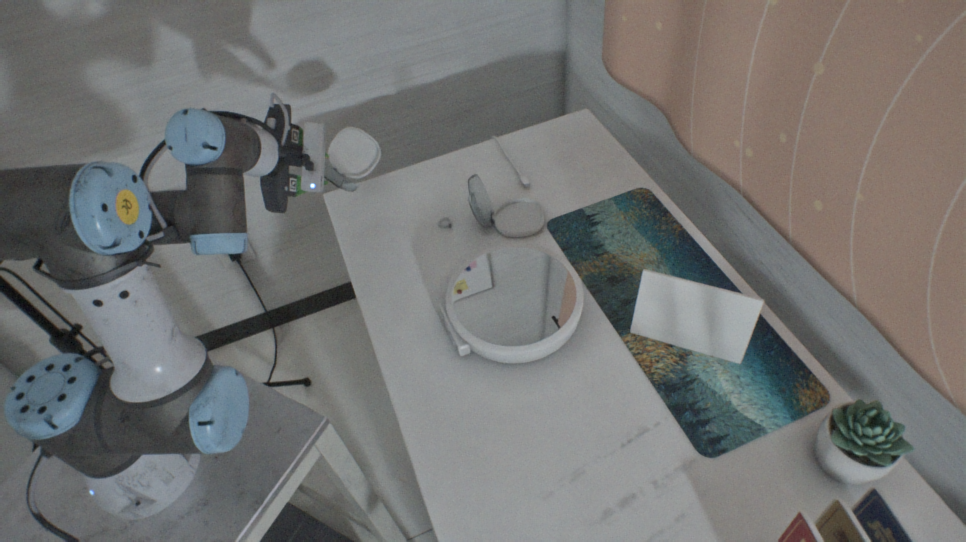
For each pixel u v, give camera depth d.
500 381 0.827
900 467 0.702
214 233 0.673
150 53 1.188
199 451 0.603
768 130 0.853
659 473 0.725
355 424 1.628
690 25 0.932
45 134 1.218
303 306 1.849
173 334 0.568
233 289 1.699
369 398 1.676
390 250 1.005
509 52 1.499
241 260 1.628
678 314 0.804
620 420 0.774
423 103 1.508
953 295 0.655
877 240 0.734
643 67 1.110
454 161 1.139
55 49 1.119
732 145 0.936
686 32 0.952
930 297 0.686
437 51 1.423
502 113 1.623
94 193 0.453
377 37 1.343
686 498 0.704
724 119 0.925
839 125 0.728
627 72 1.153
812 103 0.756
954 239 0.635
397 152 1.583
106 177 0.464
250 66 1.281
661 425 0.765
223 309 1.737
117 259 0.495
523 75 1.563
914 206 0.669
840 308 0.935
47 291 1.475
